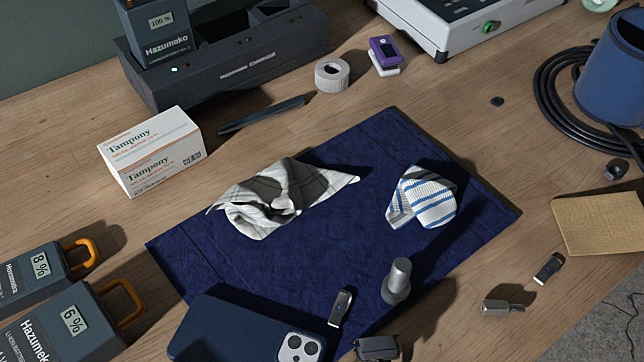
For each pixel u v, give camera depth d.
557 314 0.532
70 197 0.616
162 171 0.618
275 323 0.505
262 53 0.696
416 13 0.762
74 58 0.742
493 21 0.777
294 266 0.557
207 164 0.650
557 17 0.856
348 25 0.835
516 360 0.502
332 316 0.516
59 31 0.703
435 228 0.589
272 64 0.722
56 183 0.628
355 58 0.784
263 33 0.698
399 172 0.641
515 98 0.733
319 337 0.497
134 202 0.612
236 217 0.583
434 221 0.586
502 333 0.519
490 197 0.618
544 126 0.700
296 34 0.711
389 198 0.616
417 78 0.757
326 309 0.526
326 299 0.533
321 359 0.484
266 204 0.567
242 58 0.679
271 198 0.577
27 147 0.664
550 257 0.568
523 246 0.582
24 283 0.519
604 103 0.681
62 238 0.580
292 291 0.538
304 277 0.549
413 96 0.733
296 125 0.695
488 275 0.559
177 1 0.614
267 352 0.488
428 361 0.500
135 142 0.599
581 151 0.672
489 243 0.584
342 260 0.562
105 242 0.578
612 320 1.448
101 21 0.730
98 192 0.621
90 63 0.763
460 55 0.792
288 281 0.545
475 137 0.685
